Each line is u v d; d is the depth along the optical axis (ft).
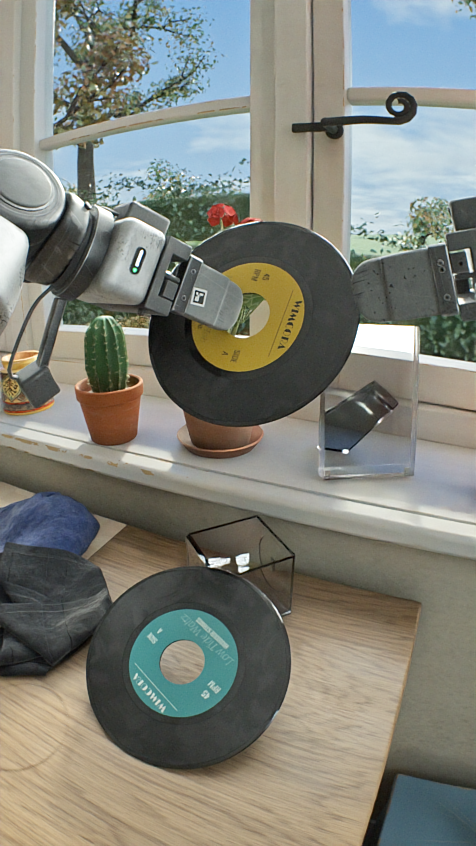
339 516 1.505
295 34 1.517
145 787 0.928
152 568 1.715
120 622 1.256
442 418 1.936
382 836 1.584
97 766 0.969
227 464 1.810
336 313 1.085
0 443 2.133
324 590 1.606
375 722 1.098
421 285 0.819
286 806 0.889
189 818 0.859
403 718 1.889
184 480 1.718
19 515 1.744
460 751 1.836
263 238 1.191
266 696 1.055
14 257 0.746
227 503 1.670
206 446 1.865
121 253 0.911
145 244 0.938
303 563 1.768
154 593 1.299
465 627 1.578
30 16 1.935
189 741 1.010
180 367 1.209
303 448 1.940
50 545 1.591
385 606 1.517
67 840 0.778
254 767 0.990
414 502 1.546
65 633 1.289
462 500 1.547
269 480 1.697
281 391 1.101
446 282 0.794
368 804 0.879
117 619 1.264
